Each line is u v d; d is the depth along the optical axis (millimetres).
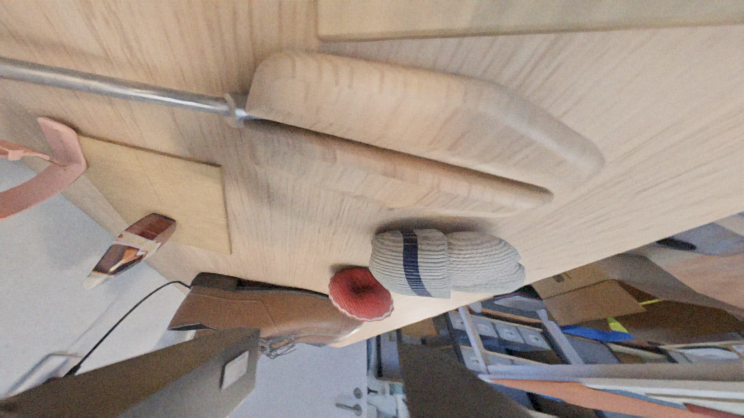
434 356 66
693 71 65
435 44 72
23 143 164
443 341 2415
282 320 270
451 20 56
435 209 89
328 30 63
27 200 146
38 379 247
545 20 53
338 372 1300
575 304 977
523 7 52
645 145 83
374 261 133
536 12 52
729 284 1220
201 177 147
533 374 935
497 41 69
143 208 200
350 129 69
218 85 98
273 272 276
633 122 78
